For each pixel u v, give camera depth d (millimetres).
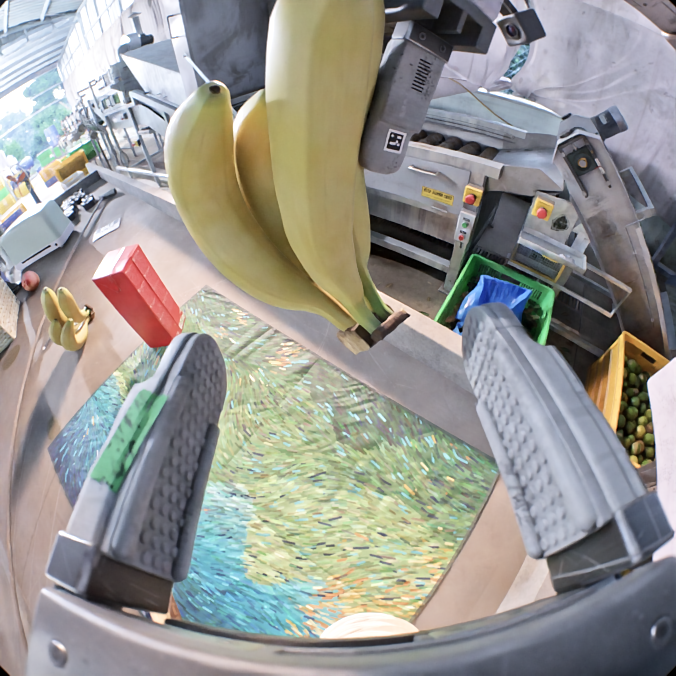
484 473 365
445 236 1334
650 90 796
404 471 380
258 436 422
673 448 207
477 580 281
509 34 115
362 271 176
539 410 52
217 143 105
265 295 167
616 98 1027
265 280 162
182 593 282
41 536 297
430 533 327
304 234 129
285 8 55
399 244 1509
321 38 60
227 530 341
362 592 288
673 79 603
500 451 69
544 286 1102
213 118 91
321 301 177
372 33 65
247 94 1680
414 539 324
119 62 1694
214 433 84
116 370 505
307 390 463
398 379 466
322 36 60
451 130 1533
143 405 62
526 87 1449
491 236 1803
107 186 1220
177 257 706
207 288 619
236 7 1219
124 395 471
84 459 395
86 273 728
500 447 70
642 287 831
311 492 371
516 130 1283
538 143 1259
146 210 917
